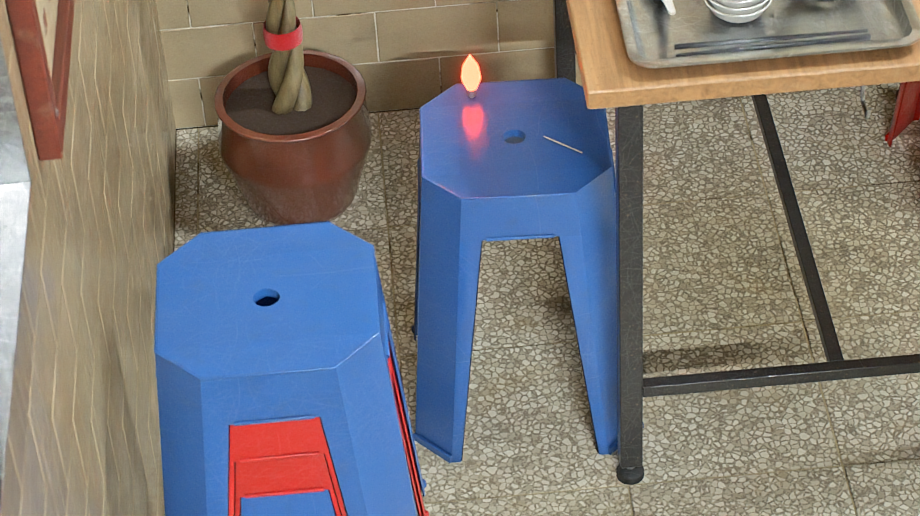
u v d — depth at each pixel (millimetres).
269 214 3830
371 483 2791
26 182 2285
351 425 2727
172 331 2731
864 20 2949
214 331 2727
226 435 2719
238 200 3919
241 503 2799
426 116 3308
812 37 2928
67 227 2600
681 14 2979
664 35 2947
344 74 3844
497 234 3203
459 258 3225
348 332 2715
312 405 2702
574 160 3217
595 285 3271
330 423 2719
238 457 2745
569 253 3224
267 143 3704
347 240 2838
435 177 3205
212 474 2751
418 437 3463
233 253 2830
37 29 2326
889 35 2923
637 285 3148
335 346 2698
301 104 3774
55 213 2517
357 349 2692
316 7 3934
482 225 3194
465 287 3254
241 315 2746
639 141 2991
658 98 2882
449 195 3183
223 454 2735
